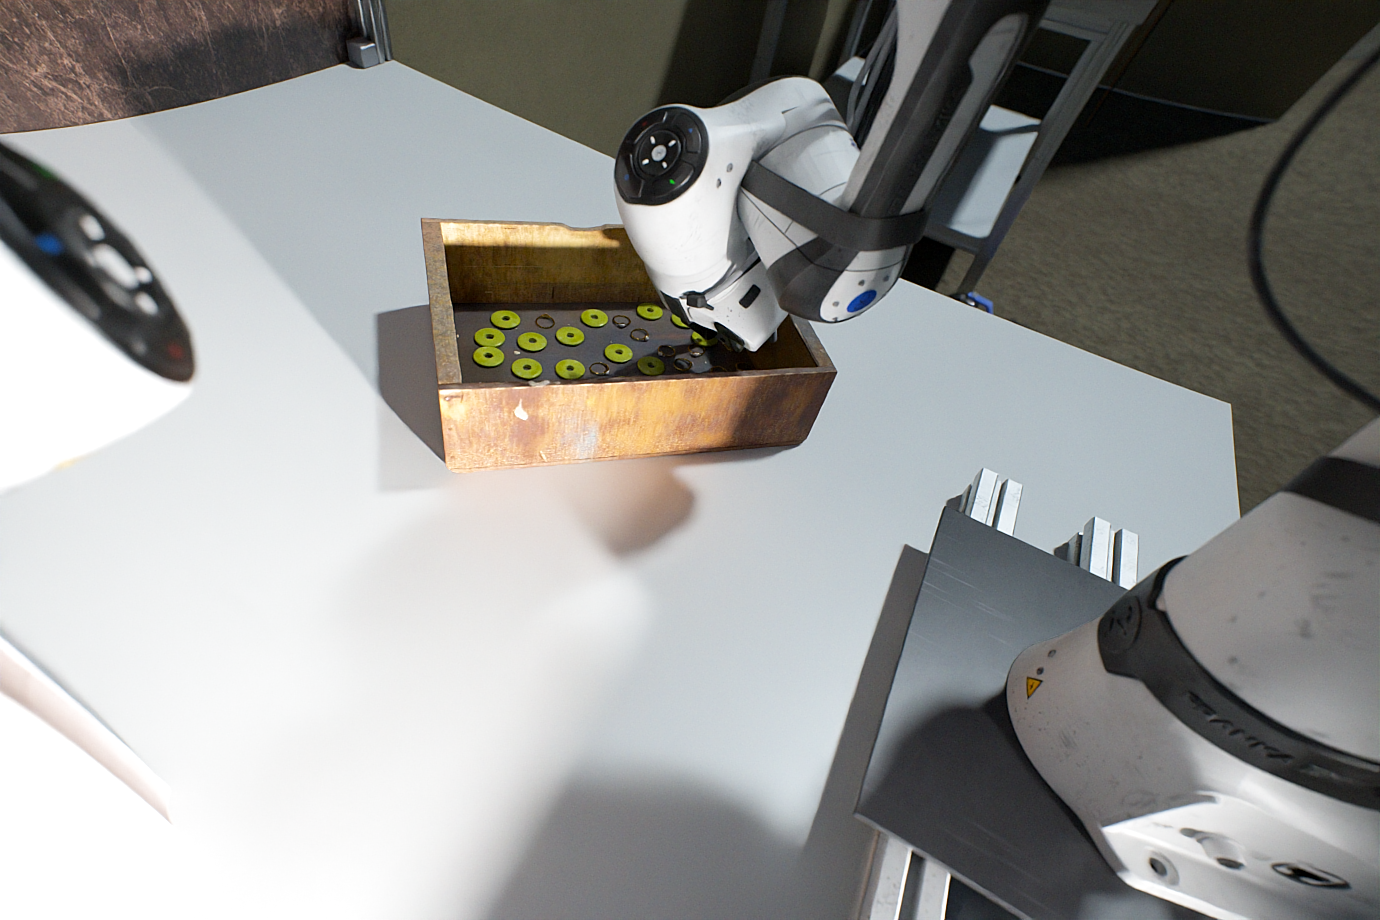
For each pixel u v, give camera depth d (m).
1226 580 0.385
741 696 0.537
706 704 0.528
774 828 0.481
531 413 0.596
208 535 0.551
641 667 0.538
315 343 0.703
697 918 0.440
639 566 0.597
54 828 0.370
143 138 0.868
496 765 0.476
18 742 0.317
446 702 0.497
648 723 0.511
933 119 0.402
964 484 0.732
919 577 0.642
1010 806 0.472
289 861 0.427
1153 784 0.432
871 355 0.853
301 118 0.969
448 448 0.602
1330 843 0.417
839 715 0.541
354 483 0.603
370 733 0.477
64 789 0.353
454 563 0.569
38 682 0.328
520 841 0.450
